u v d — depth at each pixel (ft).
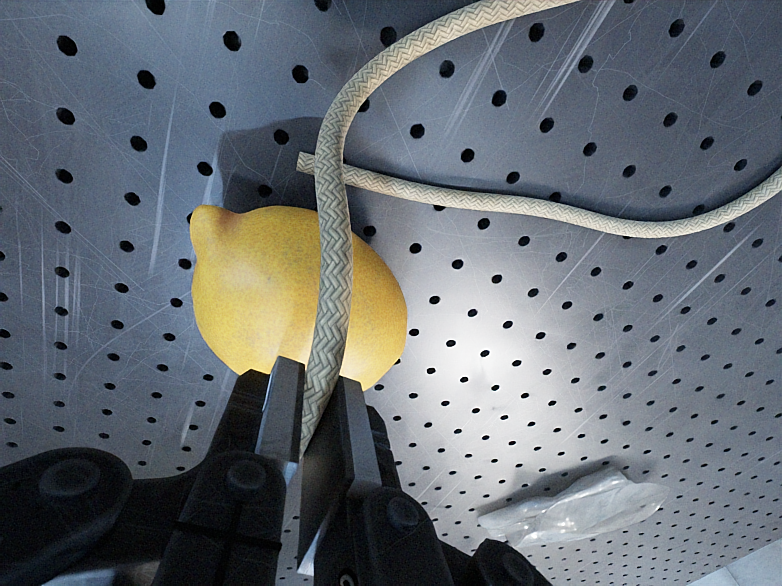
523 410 0.913
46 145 0.495
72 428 0.796
